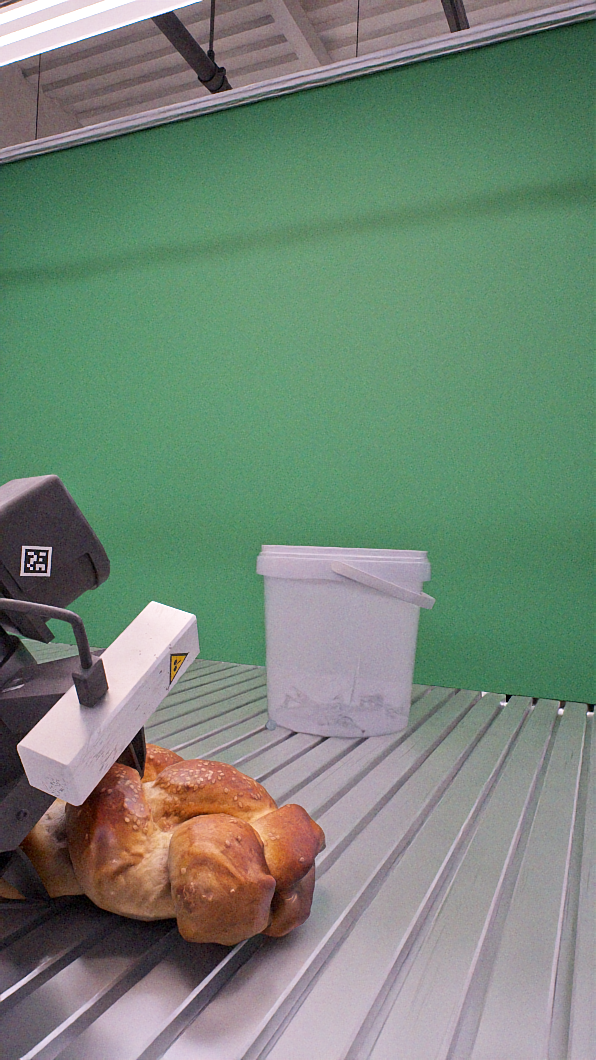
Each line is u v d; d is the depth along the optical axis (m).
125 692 0.279
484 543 1.035
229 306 1.226
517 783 0.618
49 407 1.379
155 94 8.681
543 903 0.405
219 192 1.244
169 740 0.710
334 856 0.474
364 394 1.120
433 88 1.096
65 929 0.359
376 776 0.622
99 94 8.677
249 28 7.471
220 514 1.215
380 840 0.485
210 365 1.236
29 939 0.349
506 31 1.035
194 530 1.235
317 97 1.175
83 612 1.325
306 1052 0.278
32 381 1.400
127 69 8.174
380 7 7.168
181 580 1.241
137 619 0.313
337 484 1.132
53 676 0.308
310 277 1.166
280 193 1.195
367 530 1.108
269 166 1.206
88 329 1.349
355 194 1.140
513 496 1.022
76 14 2.465
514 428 1.025
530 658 1.003
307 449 1.155
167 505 1.260
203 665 1.159
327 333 1.150
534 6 7.096
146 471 1.281
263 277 1.201
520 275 1.031
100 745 0.266
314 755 0.678
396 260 1.108
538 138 1.029
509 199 1.042
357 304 1.131
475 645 1.034
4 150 1.430
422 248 1.092
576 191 1.005
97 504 1.322
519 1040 0.290
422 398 1.082
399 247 1.107
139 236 1.310
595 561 0.974
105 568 0.374
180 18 7.441
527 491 1.014
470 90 1.072
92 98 8.735
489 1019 0.302
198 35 7.679
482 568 1.035
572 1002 0.317
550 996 0.320
